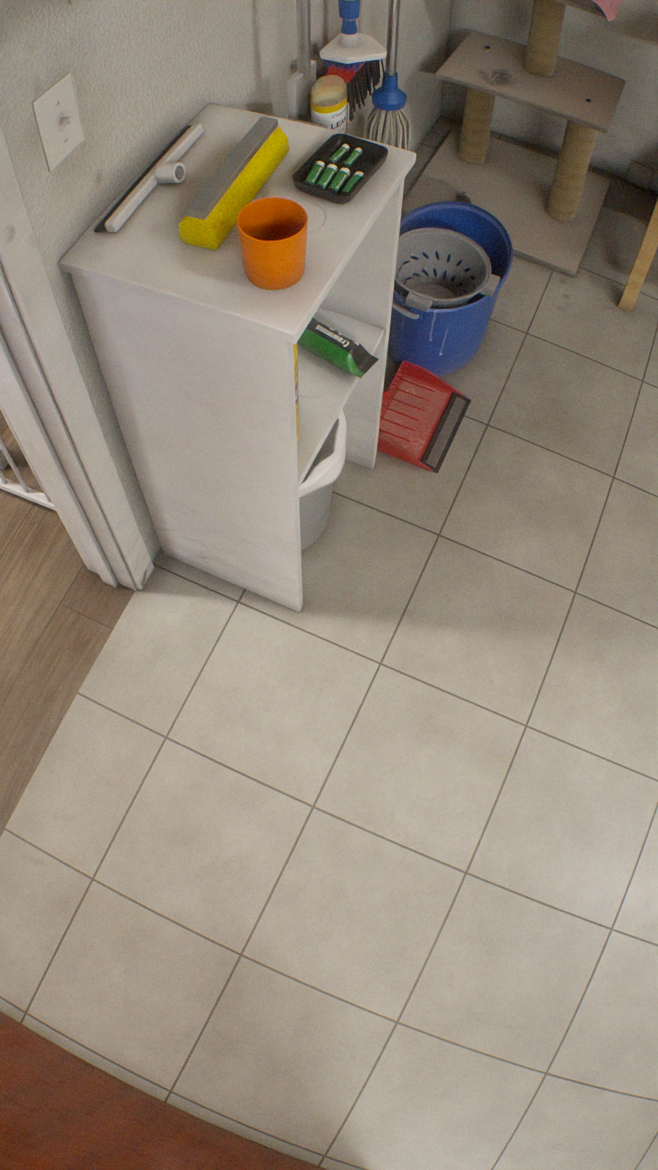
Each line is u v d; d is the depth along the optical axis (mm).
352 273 1341
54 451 1285
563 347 1996
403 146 1722
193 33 996
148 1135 1060
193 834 1542
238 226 906
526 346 1995
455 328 1777
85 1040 1376
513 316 2033
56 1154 785
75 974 1429
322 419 1354
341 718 1632
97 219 1034
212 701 1645
